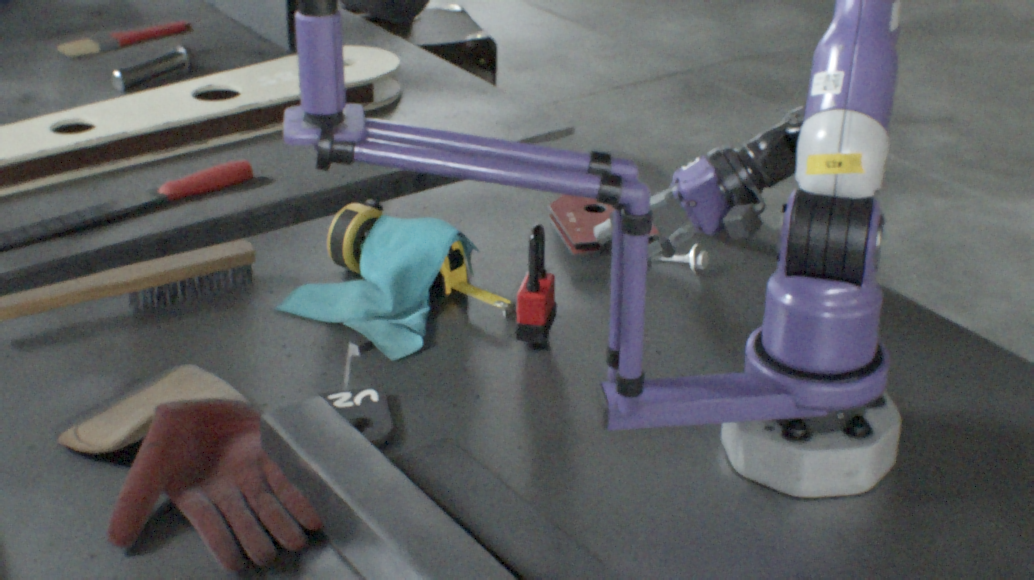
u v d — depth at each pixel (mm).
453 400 1374
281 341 1472
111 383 1400
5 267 1616
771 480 1245
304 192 1795
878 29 1195
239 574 1148
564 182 1097
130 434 1261
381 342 1460
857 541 1185
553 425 1337
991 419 1345
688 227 1444
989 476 1265
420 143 1129
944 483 1256
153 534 1192
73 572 1149
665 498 1237
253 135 1953
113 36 2293
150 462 1207
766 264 1624
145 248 1741
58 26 2382
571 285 1579
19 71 2188
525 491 1246
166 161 1881
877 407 1273
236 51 2267
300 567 1155
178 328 1495
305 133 1081
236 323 1504
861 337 1204
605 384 1226
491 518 1196
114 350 1455
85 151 1830
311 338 1477
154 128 1867
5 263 1624
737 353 1451
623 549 1176
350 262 1574
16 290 1669
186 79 2155
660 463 1283
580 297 1555
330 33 1063
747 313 1524
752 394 1212
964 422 1341
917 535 1192
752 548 1177
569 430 1329
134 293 1521
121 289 1499
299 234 1690
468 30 2873
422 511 1119
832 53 1193
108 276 1504
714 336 1481
